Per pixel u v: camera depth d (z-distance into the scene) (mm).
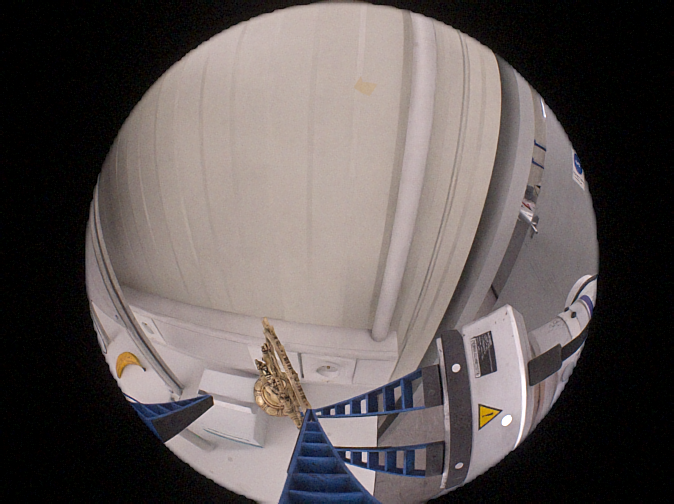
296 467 69
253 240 325
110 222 321
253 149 256
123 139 224
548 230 1021
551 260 975
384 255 324
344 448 160
